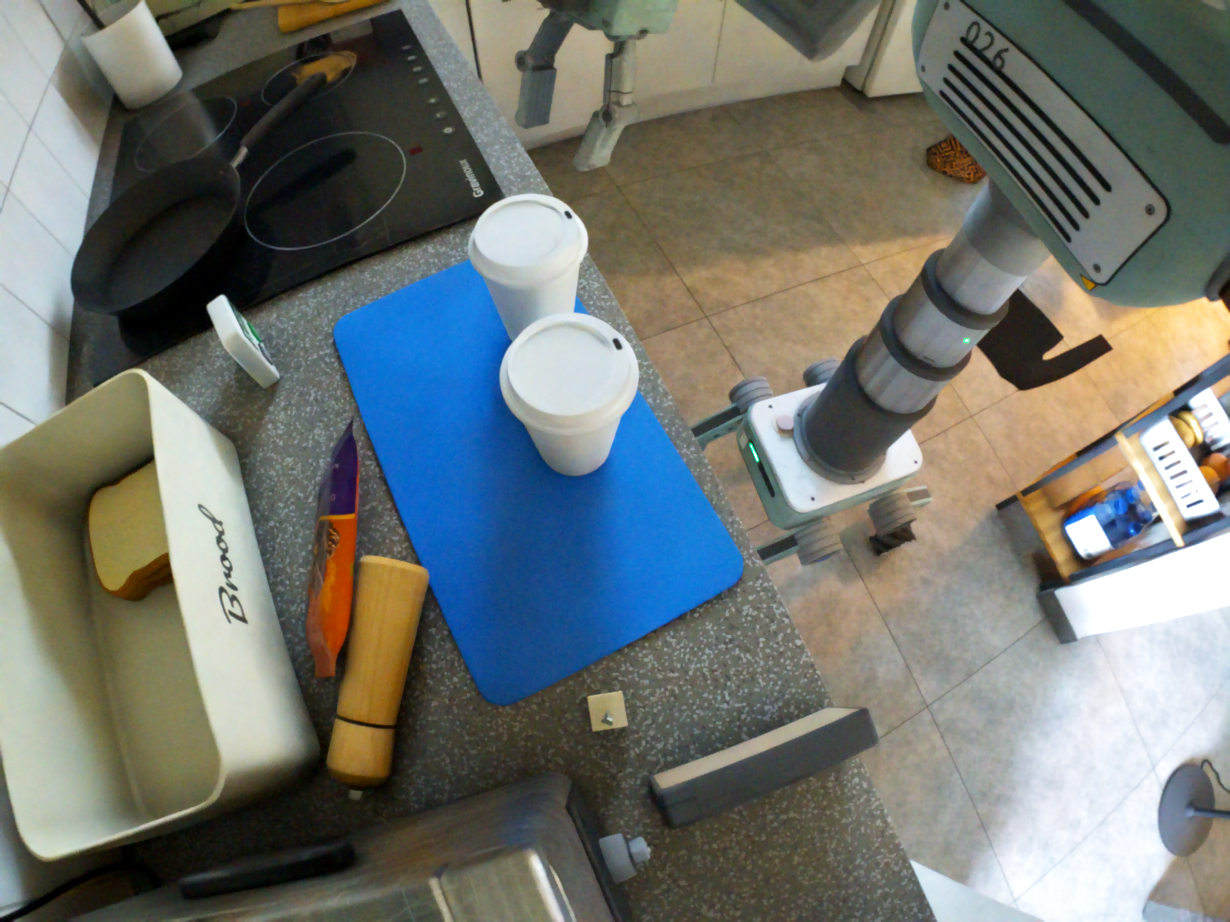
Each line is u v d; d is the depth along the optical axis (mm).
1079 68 301
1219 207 246
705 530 462
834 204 1835
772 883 363
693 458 488
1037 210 406
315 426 497
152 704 396
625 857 303
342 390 511
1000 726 1211
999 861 1082
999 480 1459
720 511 471
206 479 401
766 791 326
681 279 1690
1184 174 260
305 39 769
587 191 1829
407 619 397
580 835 281
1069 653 1272
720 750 397
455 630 431
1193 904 963
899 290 1698
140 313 516
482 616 435
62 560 403
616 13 248
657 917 355
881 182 1895
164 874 346
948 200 1880
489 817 256
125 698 396
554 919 160
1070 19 287
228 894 205
